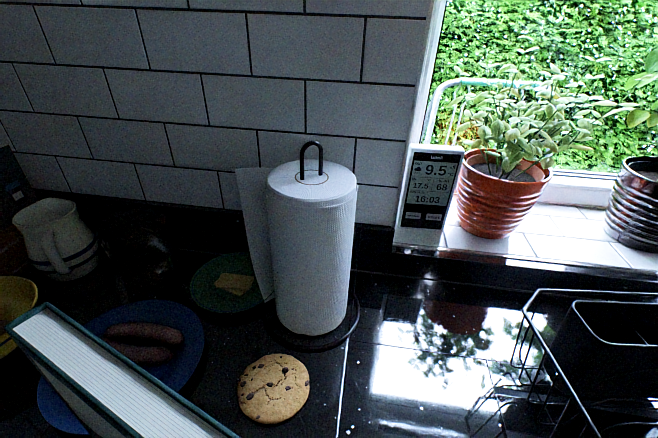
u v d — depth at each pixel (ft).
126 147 1.849
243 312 1.763
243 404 1.343
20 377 1.439
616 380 1.262
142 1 1.429
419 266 1.963
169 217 2.044
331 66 1.459
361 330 1.687
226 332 1.657
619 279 1.805
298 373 1.449
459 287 1.958
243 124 1.671
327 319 1.594
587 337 1.188
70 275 1.881
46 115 1.813
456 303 1.854
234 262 2.027
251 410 1.320
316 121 1.605
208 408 1.351
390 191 1.755
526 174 1.995
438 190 1.929
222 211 1.971
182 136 1.760
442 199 1.960
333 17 1.356
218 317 1.732
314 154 1.703
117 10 1.463
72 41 1.568
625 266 1.868
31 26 1.558
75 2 1.471
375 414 1.349
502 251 1.951
